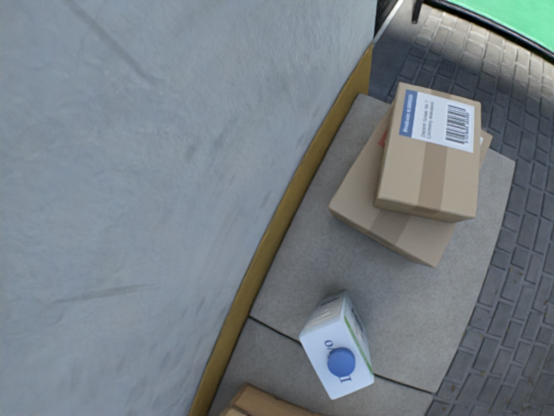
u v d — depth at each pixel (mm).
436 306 425
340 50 341
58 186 73
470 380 776
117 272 122
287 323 414
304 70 269
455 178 286
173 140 138
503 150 1008
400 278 438
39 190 64
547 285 866
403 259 446
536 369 777
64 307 84
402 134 298
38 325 68
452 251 451
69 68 60
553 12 988
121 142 101
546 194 968
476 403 756
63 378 82
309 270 438
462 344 813
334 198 349
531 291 861
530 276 876
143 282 149
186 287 209
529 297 855
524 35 928
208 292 257
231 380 382
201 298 245
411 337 411
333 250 448
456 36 1173
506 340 813
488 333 825
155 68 102
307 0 200
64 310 84
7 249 52
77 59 62
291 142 330
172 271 181
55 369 77
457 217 293
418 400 381
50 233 73
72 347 90
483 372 781
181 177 158
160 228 153
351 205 347
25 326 61
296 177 395
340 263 443
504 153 1005
